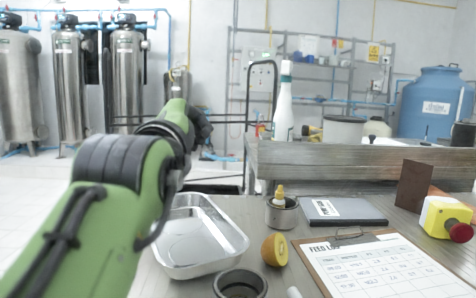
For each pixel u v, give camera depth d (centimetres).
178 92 306.6
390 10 348.4
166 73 305.1
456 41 353.2
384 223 50.2
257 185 289.8
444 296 30.8
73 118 289.1
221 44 346.9
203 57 349.3
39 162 279.6
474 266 37.3
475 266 37.3
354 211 54.6
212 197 62.5
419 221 50.3
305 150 66.4
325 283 33.9
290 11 342.0
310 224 50.2
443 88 279.2
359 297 31.1
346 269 36.8
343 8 344.6
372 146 67.4
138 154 17.9
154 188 18.3
